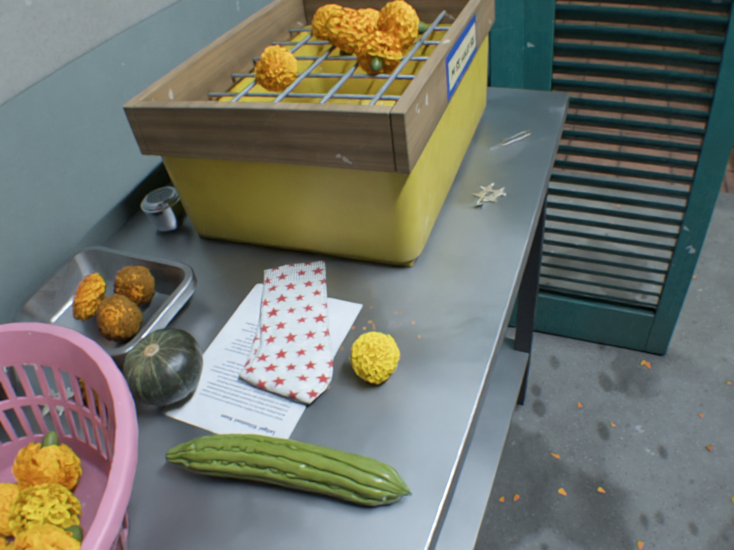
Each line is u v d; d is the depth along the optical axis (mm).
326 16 736
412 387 481
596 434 1255
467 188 692
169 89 601
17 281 603
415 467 424
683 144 1016
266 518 408
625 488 1145
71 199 656
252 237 642
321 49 879
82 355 400
